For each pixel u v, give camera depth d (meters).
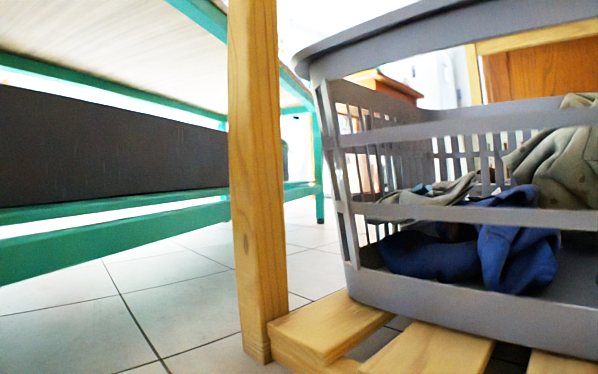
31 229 0.956
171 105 0.788
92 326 0.282
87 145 0.250
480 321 0.168
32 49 0.363
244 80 0.220
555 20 0.110
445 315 0.188
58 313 0.303
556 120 0.122
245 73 0.218
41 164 0.203
